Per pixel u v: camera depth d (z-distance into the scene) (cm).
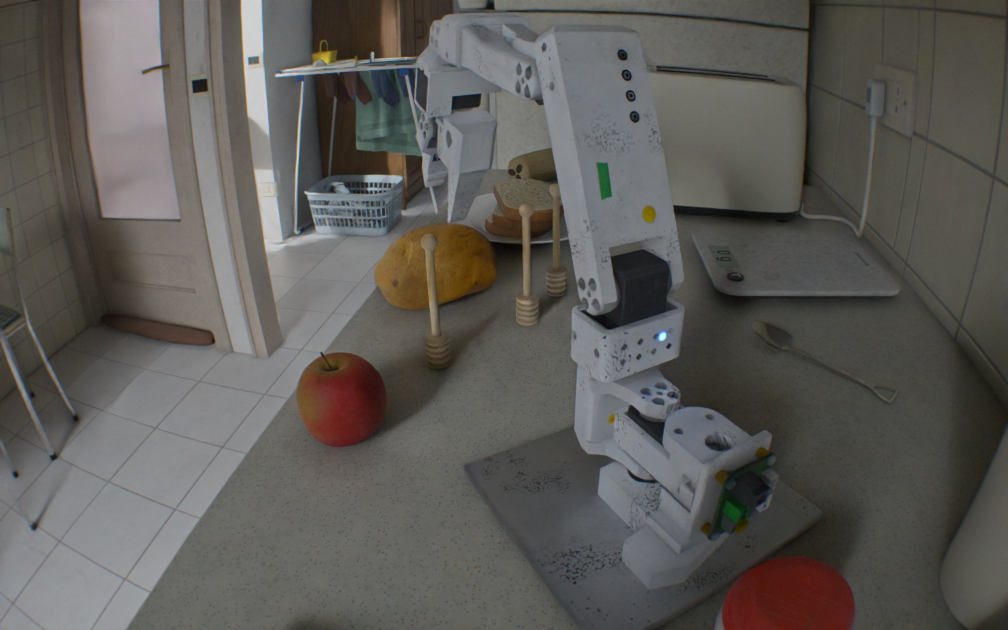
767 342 49.6
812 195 91.2
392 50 329.9
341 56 334.8
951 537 26.5
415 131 307.8
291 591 26.5
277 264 291.9
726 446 27.0
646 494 30.4
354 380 36.6
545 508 32.5
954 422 36.7
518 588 27.9
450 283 54.3
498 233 71.6
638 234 29.6
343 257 299.8
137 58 182.3
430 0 375.3
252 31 278.3
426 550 30.3
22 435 147.0
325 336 227.2
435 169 53.0
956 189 49.3
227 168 182.8
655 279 29.8
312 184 355.5
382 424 40.8
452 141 44.0
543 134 103.0
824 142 92.6
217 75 170.6
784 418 40.2
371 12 322.3
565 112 28.3
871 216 72.8
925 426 37.0
